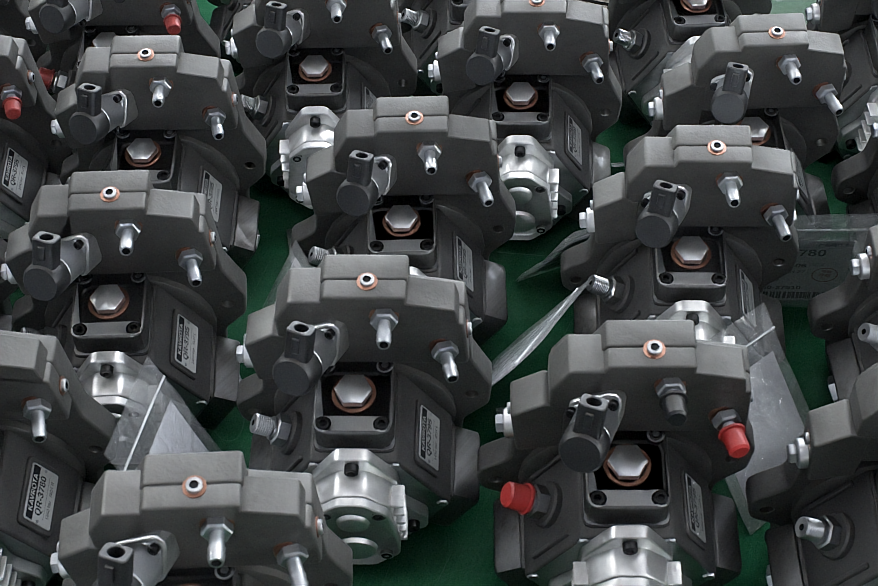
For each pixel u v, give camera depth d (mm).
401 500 1021
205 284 1158
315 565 925
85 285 1119
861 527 966
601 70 1309
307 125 1365
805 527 967
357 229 1224
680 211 1098
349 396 1013
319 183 1178
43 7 1352
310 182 1177
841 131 1455
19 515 1003
